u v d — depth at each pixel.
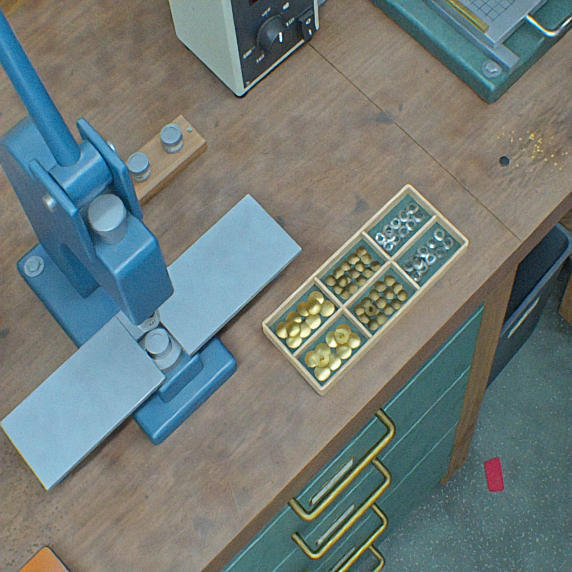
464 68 1.052
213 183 1.042
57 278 0.983
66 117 1.089
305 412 0.935
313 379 0.930
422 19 1.076
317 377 0.942
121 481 0.919
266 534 1.103
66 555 0.893
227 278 0.919
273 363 0.957
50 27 1.143
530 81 1.069
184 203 1.034
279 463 0.916
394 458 1.333
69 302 0.972
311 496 1.142
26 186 0.817
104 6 1.150
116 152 0.720
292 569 1.303
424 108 1.063
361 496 1.330
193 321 0.904
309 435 0.925
